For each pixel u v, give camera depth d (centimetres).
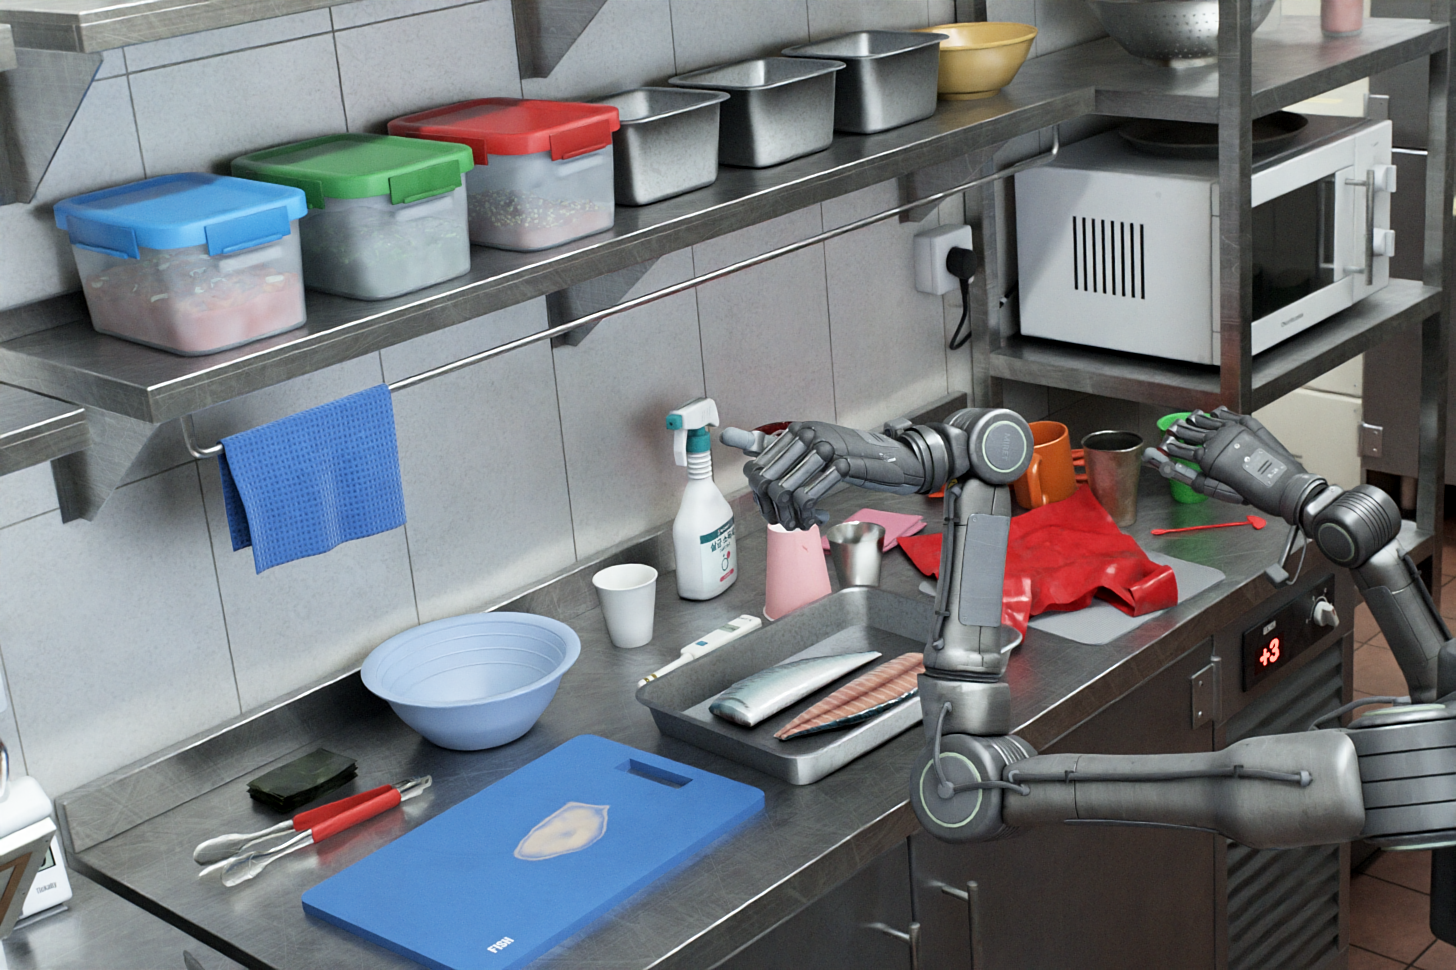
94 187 209.7
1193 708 255.0
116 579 219.3
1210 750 260.6
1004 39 286.9
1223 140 278.8
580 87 253.6
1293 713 275.7
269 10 188.0
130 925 205.0
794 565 256.2
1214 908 269.2
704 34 267.1
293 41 223.4
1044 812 197.6
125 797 222.1
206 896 208.9
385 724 241.6
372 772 230.8
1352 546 239.4
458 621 245.7
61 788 218.9
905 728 228.9
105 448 206.6
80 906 209.2
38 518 211.6
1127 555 264.7
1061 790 196.3
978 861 227.5
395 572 246.0
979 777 200.6
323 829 216.4
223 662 230.8
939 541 274.7
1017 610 245.8
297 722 236.7
